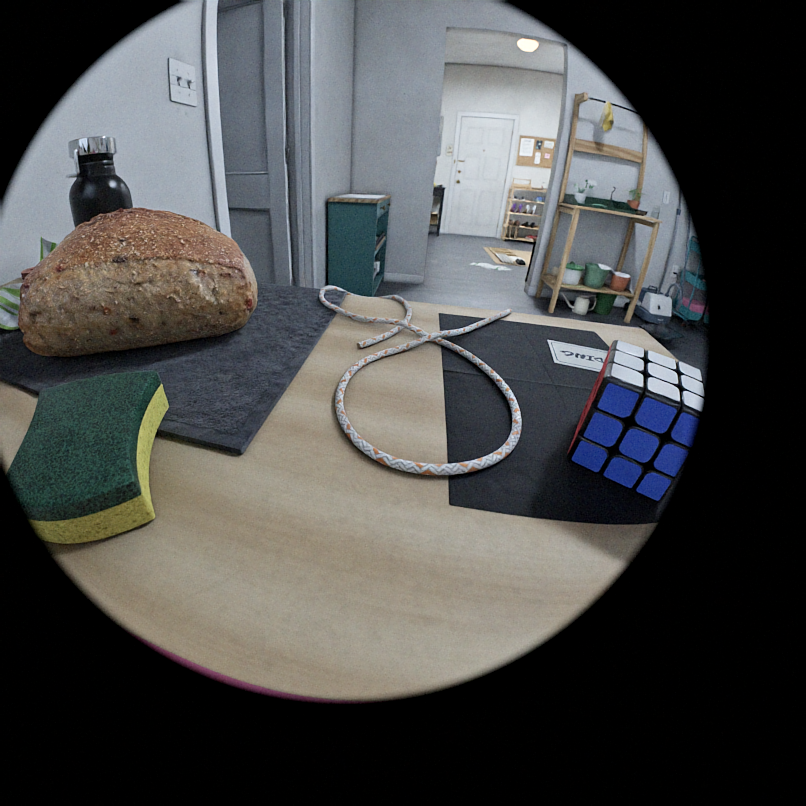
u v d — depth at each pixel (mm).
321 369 243
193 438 171
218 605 101
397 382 230
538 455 167
